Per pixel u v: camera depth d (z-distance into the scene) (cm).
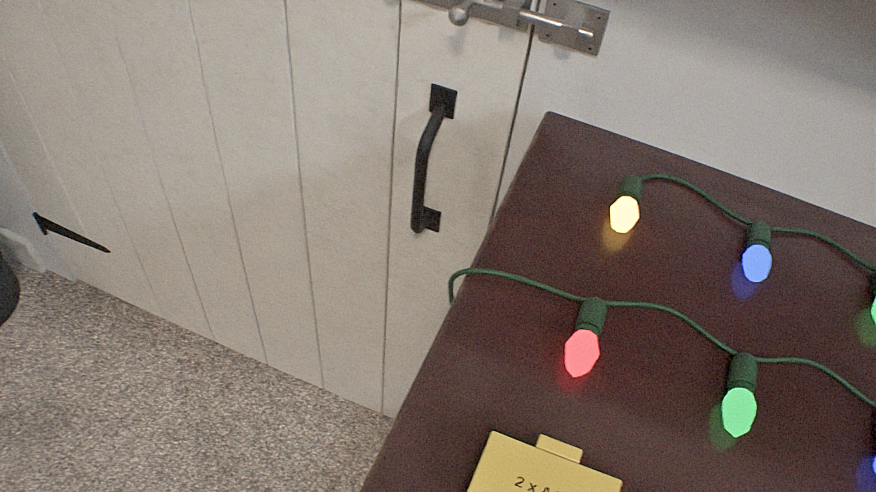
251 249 80.1
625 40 42.5
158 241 88.1
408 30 48.6
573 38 41.9
